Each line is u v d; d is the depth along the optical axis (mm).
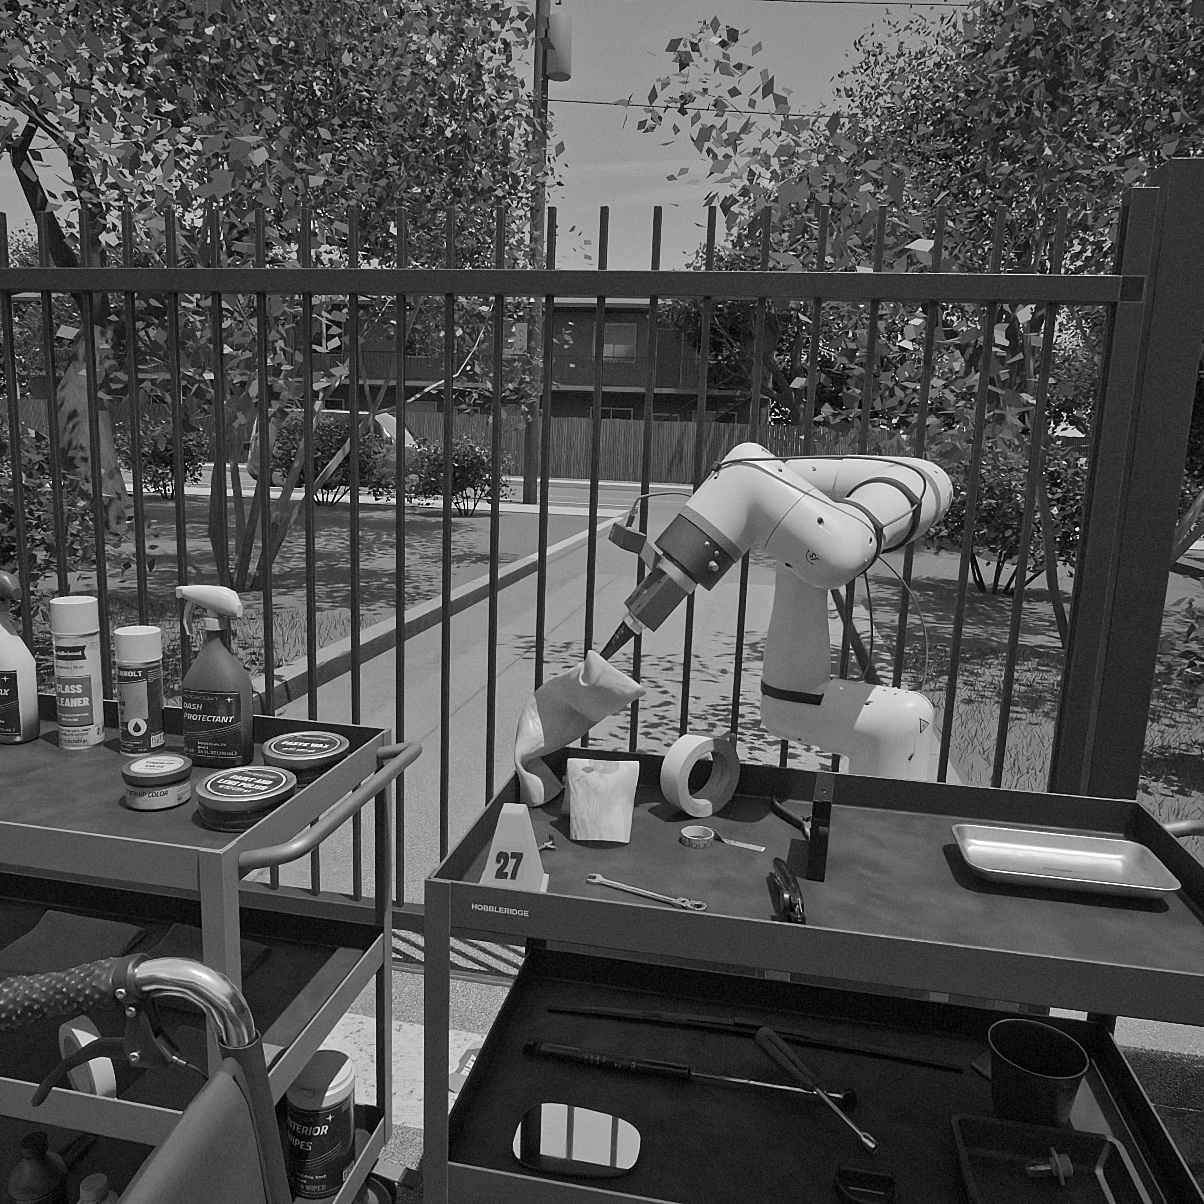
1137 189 1715
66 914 1550
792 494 1175
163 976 634
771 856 1172
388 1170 1543
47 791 1282
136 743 1423
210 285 2077
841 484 1551
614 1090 1226
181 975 634
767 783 1360
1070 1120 1200
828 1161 1117
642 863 1139
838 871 1137
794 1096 1228
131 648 1397
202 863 1019
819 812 1099
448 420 2045
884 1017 1385
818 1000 1400
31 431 4417
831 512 1168
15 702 1446
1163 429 1831
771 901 1056
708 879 1104
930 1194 1072
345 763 1312
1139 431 1839
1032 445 1838
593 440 1994
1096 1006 867
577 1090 1223
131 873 1042
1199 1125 1855
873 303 1847
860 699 1612
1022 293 1779
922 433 1869
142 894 1595
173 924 1588
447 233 1979
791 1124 1176
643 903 1040
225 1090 603
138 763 1259
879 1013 1386
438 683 4938
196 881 1028
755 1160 1114
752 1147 1135
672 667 5490
